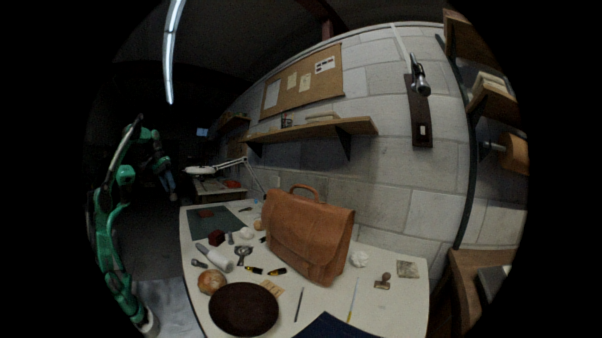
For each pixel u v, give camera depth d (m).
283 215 0.435
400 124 0.491
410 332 0.096
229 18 0.677
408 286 0.270
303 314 0.232
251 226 0.732
